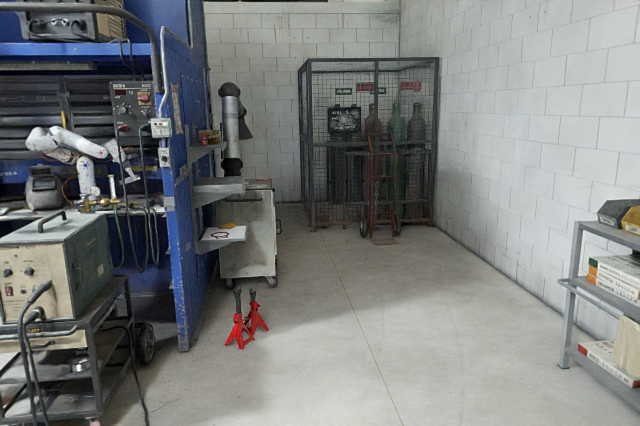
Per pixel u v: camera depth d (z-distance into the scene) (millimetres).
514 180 4056
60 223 2352
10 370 2262
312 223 5869
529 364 2842
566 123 3324
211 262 4370
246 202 3870
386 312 3580
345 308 3664
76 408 2262
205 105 4289
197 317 3455
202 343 3168
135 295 3983
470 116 4874
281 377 2753
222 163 4025
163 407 2503
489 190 4525
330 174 7638
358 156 7352
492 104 4390
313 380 2716
